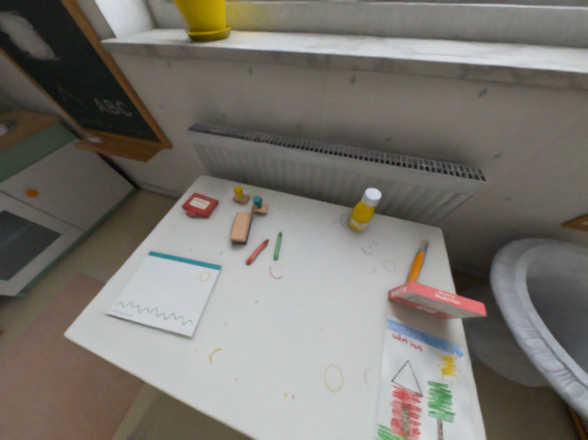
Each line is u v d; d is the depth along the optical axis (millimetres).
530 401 616
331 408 293
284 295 399
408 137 462
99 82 609
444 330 354
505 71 293
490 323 508
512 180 468
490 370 669
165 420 607
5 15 511
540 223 545
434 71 320
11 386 656
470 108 376
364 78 391
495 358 511
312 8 431
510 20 358
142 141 800
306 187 609
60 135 840
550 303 527
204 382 314
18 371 682
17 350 723
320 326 362
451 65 307
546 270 483
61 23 481
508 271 439
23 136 735
